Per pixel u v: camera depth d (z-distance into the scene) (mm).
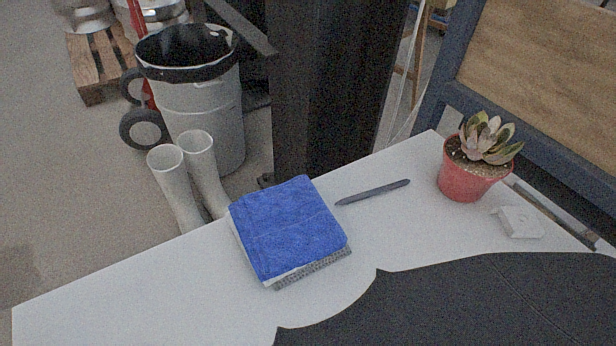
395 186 532
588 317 395
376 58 1107
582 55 451
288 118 1161
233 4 1717
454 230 486
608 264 444
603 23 417
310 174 1469
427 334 379
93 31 2429
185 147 1289
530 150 543
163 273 429
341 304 406
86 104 2007
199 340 373
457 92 625
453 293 414
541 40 489
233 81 1336
